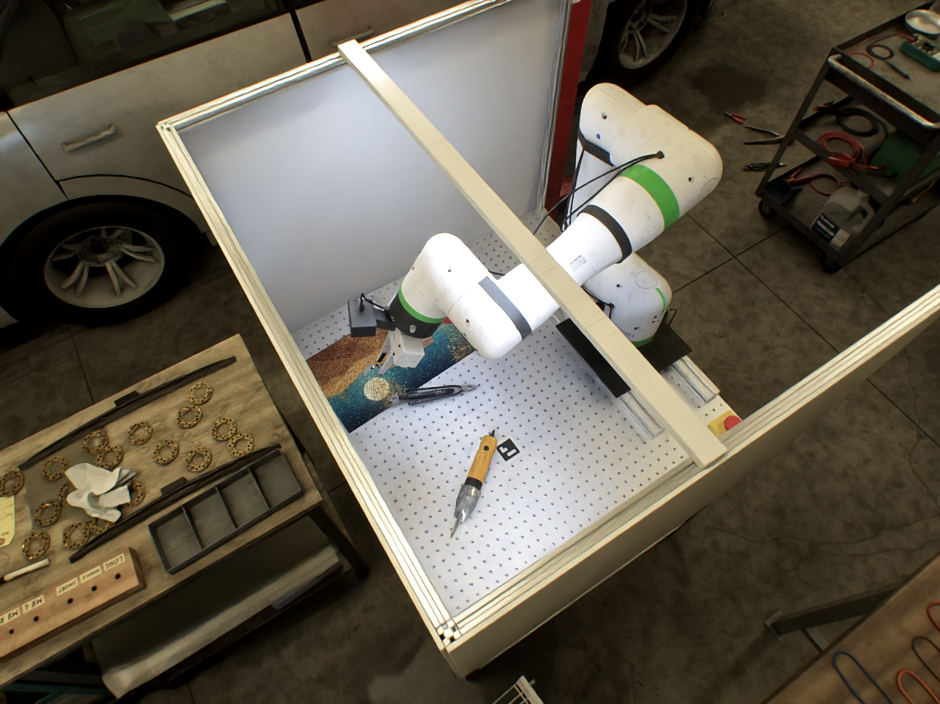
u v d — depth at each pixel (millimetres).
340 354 1643
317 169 1313
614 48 3024
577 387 1574
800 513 2165
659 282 1373
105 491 1339
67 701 1663
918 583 1223
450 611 1310
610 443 1493
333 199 1403
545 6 1317
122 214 2258
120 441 1463
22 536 1352
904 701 1120
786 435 1044
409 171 1469
